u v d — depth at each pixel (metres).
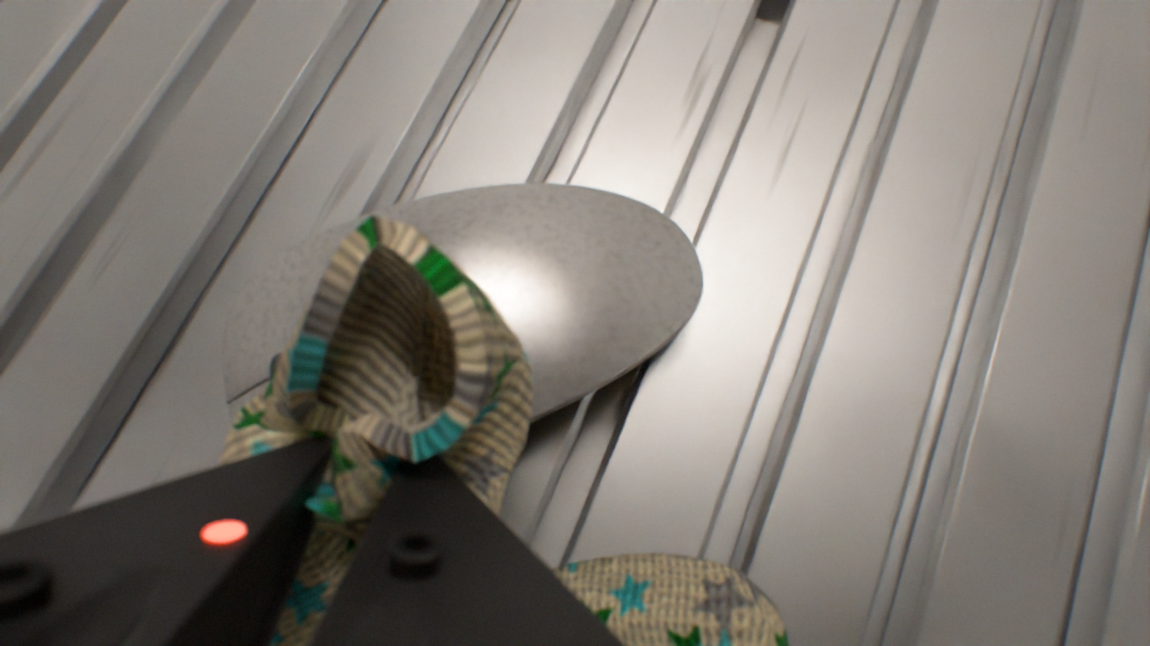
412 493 0.085
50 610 0.054
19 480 0.140
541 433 0.139
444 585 0.065
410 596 0.063
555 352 0.120
